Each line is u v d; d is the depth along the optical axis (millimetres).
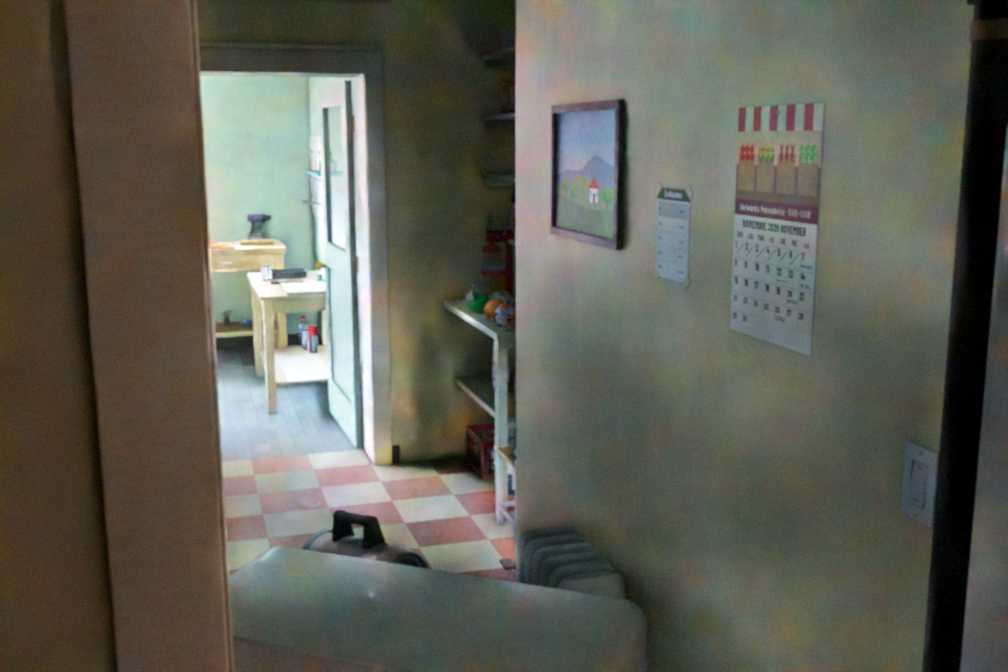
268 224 8582
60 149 798
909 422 1565
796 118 1801
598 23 2621
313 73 5098
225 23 4941
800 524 1868
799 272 1820
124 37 781
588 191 2737
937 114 1468
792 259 1839
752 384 2000
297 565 2060
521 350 3397
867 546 1682
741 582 2087
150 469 845
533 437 3329
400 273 5406
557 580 2565
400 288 5420
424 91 5272
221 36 4946
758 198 1936
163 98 797
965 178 1279
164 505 853
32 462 833
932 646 1389
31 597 852
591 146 2698
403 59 5212
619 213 2543
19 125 787
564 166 2898
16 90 782
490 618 1828
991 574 1268
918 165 1512
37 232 804
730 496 2109
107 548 863
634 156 2460
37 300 813
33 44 780
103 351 818
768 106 1885
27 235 802
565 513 3078
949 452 1336
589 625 1801
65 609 862
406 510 4868
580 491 2945
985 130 1250
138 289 817
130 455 838
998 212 1264
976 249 1277
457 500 5000
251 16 4969
